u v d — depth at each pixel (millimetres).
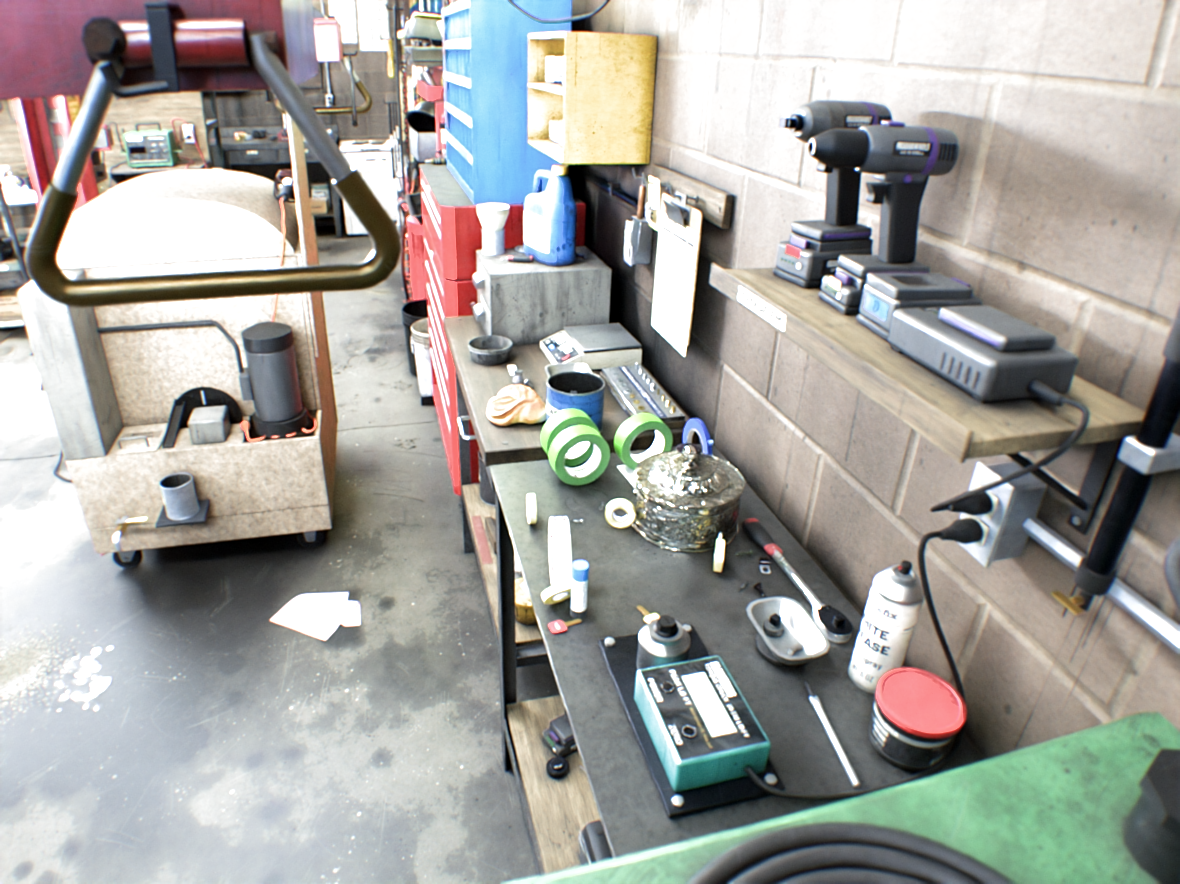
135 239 2251
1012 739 894
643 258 1982
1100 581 699
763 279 1046
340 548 2758
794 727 965
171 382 2481
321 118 7108
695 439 1731
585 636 1111
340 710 2081
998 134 837
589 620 1143
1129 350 705
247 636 2327
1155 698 700
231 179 2647
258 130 6986
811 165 1221
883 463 1113
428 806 1821
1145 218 672
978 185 879
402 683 2182
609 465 1568
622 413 1791
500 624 1702
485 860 1698
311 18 998
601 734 950
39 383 3982
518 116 2282
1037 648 852
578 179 2614
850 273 926
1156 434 631
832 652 1091
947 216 934
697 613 1163
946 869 470
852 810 527
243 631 2346
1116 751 570
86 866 1614
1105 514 689
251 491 2498
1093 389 733
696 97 1622
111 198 2275
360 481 3182
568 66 1771
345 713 2072
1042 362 678
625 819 841
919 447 1030
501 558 1651
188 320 2406
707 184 1598
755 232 1429
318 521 2614
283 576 2600
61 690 2080
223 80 637
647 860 491
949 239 938
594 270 2128
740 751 859
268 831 1734
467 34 2241
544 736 1738
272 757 1927
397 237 712
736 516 1333
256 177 2797
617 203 2222
